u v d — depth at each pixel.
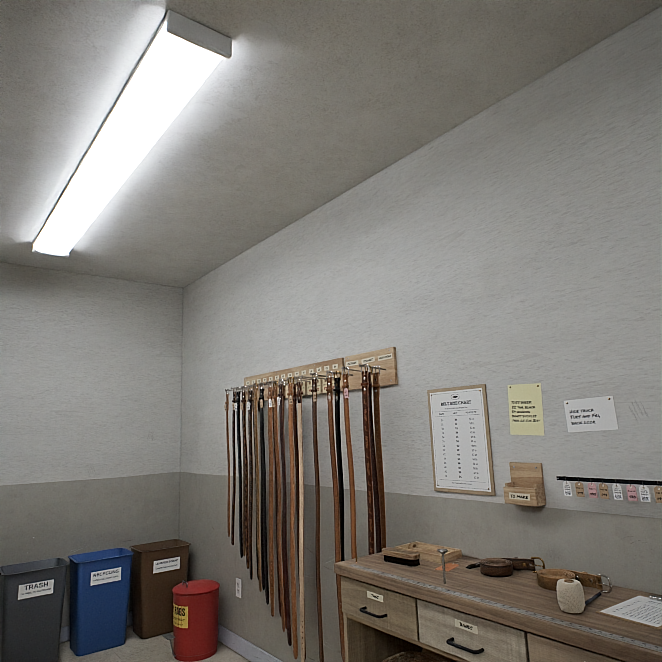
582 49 1.903
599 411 1.761
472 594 1.638
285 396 3.252
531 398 1.961
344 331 2.876
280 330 3.398
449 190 2.366
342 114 2.242
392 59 1.919
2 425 3.752
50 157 2.500
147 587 3.807
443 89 2.100
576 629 1.333
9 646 3.266
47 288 4.081
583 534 1.770
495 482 2.054
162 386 4.505
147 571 3.821
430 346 2.377
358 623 2.078
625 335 1.718
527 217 2.041
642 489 1.597
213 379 4.119
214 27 1.738
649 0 1.691
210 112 2.195
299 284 3.268
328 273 3.038
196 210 3.146
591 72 1.885
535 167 2.031
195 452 4.268
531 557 1.862
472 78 2.040
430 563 2.030
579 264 1.860
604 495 1.684
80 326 4.182
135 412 4.332
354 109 2.210
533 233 2.014
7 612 3.283
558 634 1.358
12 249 3.675
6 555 3.639
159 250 3.798
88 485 4.026
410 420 2.435
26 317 3.959
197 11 1.670
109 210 3.103
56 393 3.997
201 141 2.410
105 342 4.279
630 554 1.650
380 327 2.650
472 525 2.120
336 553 2.513
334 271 2.994
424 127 2.361
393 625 1.827
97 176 2.559
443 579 1.765
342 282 2.927
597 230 1.820
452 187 2.354
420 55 1.904
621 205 1.763
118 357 4.322
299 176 2.773
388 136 2.424
